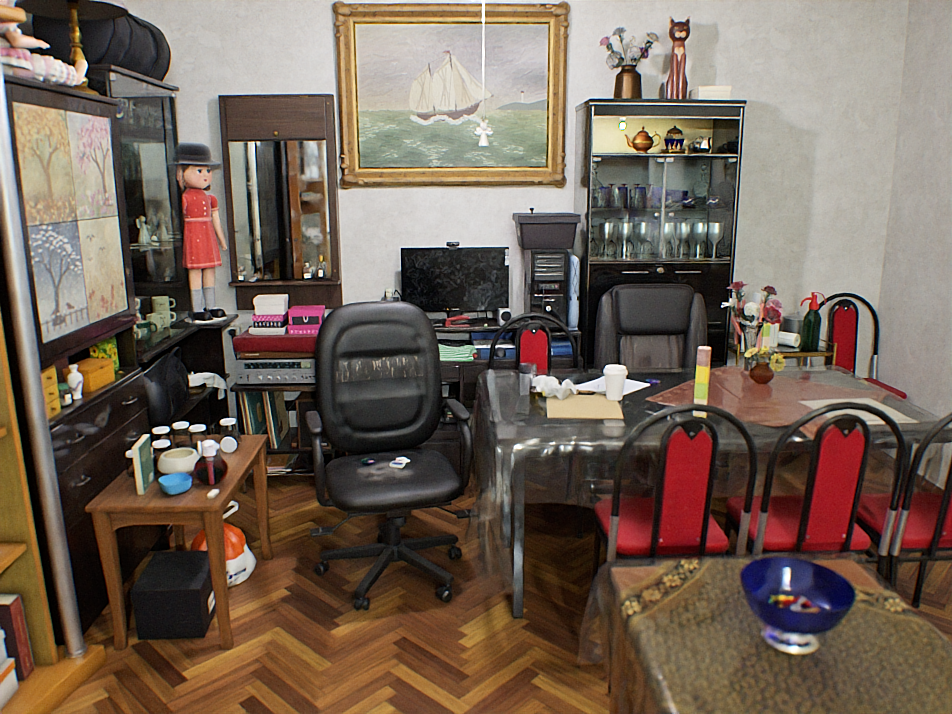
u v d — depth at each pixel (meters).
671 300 3.603
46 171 2.367
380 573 2.932
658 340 3.667
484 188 4.075
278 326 3.889
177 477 2.610
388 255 4.143
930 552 2.324
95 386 2.745
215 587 2.550
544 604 2.889
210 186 3.926
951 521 2.283
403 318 3.104
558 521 3.598
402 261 3.964
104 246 2.785
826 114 4.043
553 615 2.815
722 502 3.791
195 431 2.945
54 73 2.339
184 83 3.888
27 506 2.252
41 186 2.337
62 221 2.471
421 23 3.834
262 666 2.513
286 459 4.027
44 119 2.351
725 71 3.972
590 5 3.870
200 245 3.828
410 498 2.763
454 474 2.955
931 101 3.763
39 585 2.314
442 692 2.386
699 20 3.905
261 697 2.358
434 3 3.787
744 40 3.937
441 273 3.987
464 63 3.895
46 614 2.341
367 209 4.080
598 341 3.635
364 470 2.947
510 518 3.306
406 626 2.749
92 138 2.685
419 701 2.344
